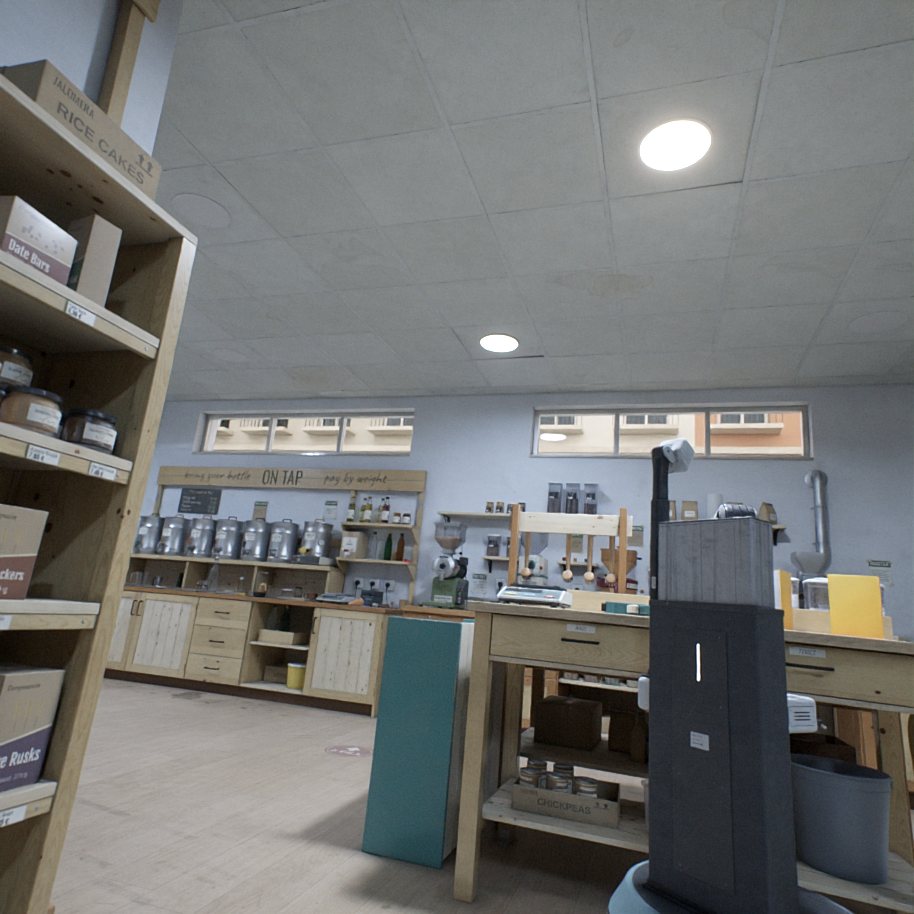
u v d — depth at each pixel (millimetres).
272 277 3996
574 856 2365
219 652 5243
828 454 4787
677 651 1554
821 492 4633
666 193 2902
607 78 2330
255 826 2377
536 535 5300
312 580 5808
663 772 1522
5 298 1248
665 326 4170
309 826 2420
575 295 3872
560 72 2322
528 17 2127
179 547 6104
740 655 1429
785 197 2872
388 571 5625
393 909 1836
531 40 2207
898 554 4491
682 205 2977
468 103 2495
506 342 4620
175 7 1999
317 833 2357
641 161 2713
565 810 2043
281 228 3455
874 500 4619
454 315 4277
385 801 2241
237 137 2803
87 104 1325
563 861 2307
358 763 3390
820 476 4670
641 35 2156
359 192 3089
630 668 1944
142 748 3353
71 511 1404
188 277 1515
